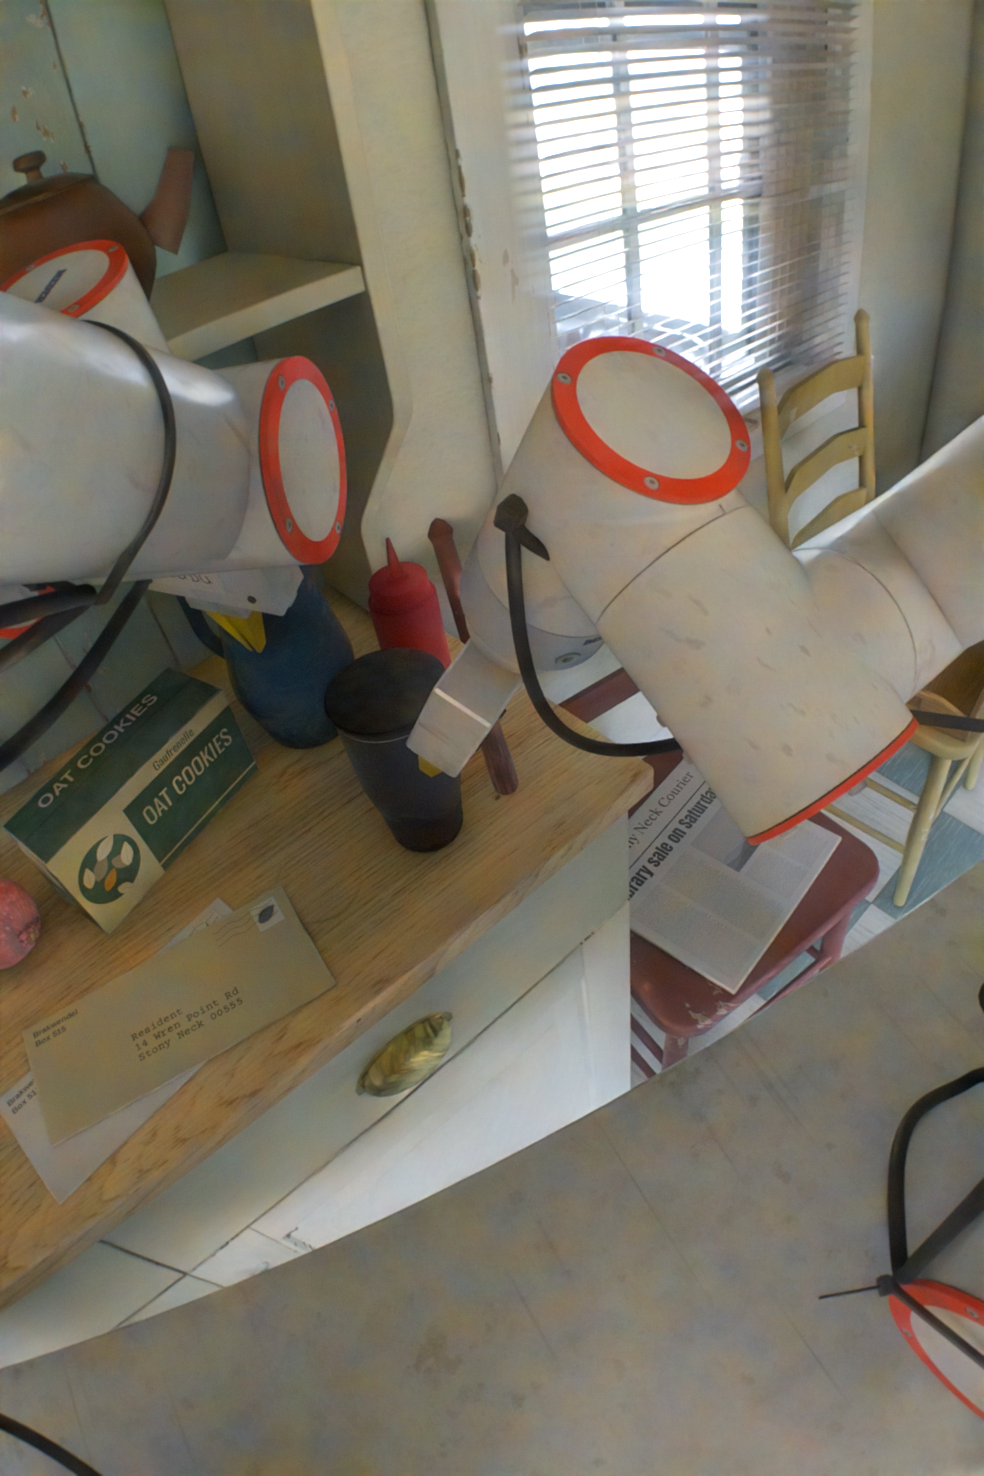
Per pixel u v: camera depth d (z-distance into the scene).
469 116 0.720
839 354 1.451
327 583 0.916
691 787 1.199
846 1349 0.332
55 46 0.450
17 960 0.574
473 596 0.371
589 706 1.128
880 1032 0.452
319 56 0.414
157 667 0.805
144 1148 0.483
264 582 0.483
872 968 0.483
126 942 0.603
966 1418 0.294
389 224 0.751
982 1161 0.387
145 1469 0.311
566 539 0.298
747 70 0.914
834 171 1.193
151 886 0.638
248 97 0.489
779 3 0.881
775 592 0.274
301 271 0.530
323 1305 0.377
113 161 0.533
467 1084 0.789
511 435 0.992
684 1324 0.355
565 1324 0.362
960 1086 0.287
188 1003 0.556
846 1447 0.297
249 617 0.553
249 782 0.712
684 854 1.118
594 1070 1.040
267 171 0.529
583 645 0.370
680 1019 0.957
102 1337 0.363
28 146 0.482
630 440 0.273
